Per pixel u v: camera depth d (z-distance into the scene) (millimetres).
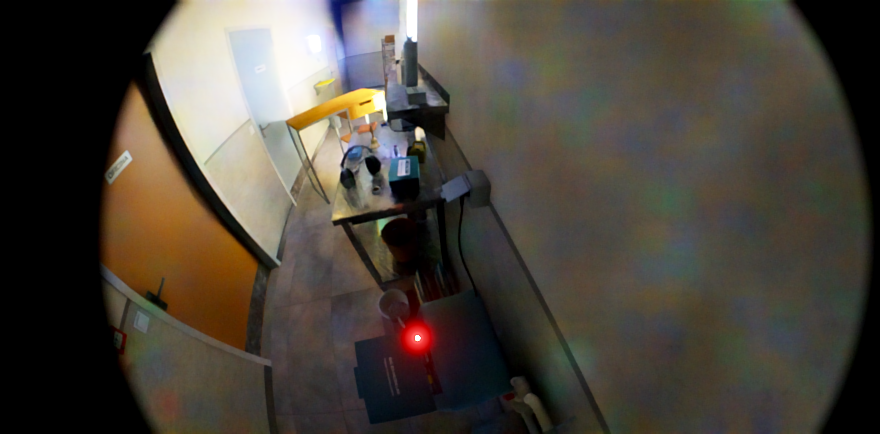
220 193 804
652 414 164
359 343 670
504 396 396
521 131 335
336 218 872
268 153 1438
